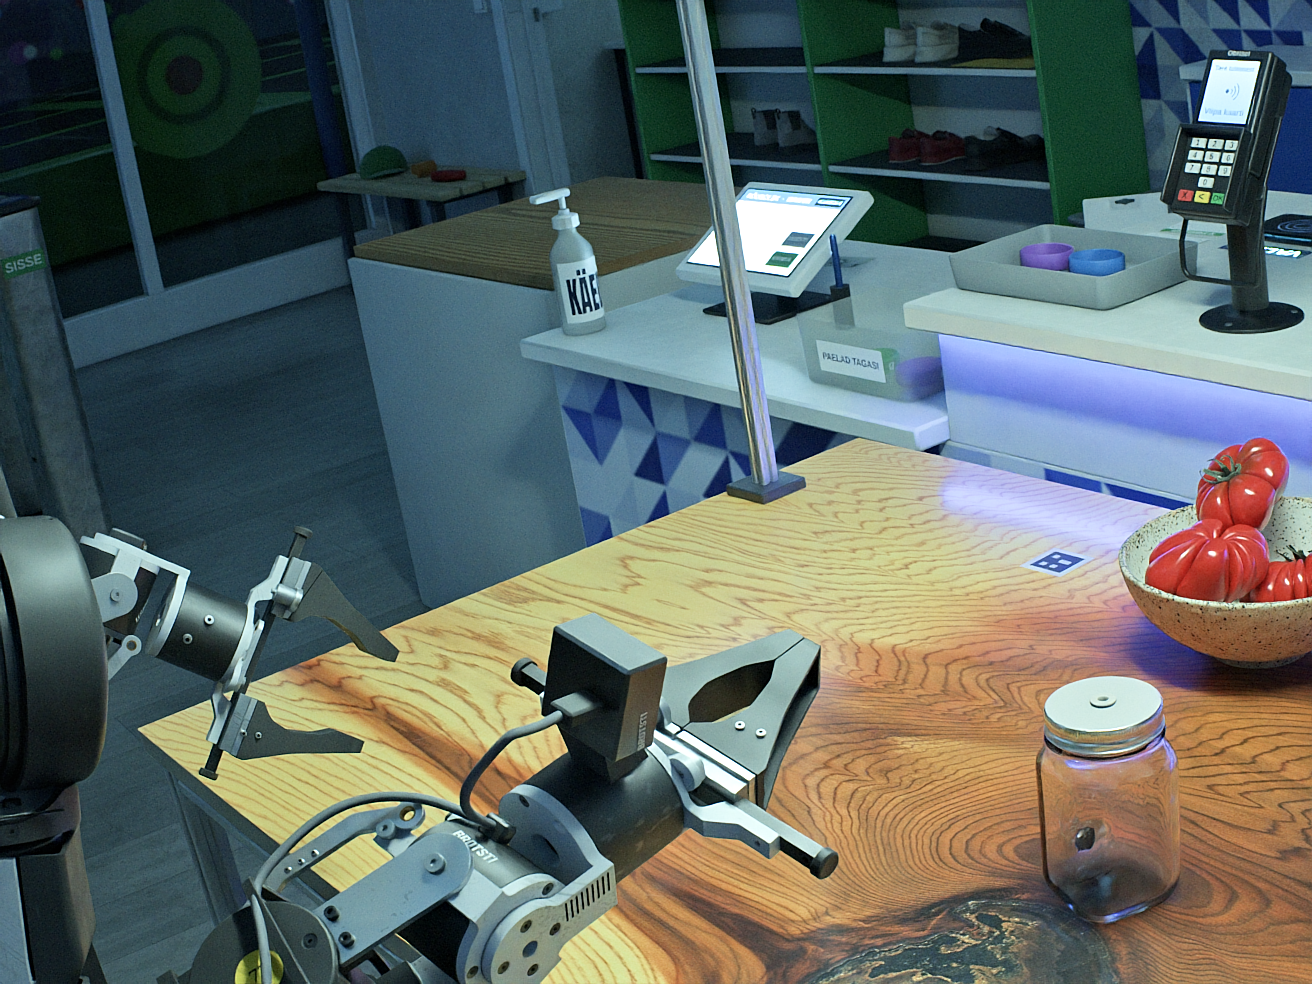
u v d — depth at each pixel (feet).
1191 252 6.248
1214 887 3.532
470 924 2.173
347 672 5.335
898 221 15.542
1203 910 3.463
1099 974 3.335
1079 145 12.967
